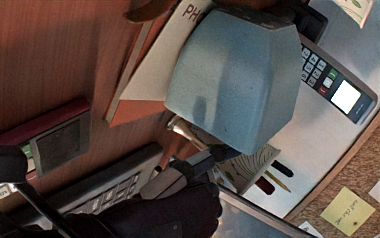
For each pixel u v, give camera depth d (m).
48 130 0.192
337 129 0.495
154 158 0.347
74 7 0.166
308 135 0.539
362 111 0.334
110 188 0.313
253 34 0.211
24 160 0.155
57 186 0.273
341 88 0.348
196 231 0.208
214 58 0.228
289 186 0.589
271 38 0.205
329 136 0.509
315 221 0.549
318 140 0.526
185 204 0.203
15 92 0.172
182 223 0.200
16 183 0.154
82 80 0.210
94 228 0.170
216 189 0.217
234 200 0.330
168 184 0.210
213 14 0.231
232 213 0.340
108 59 0.216
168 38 0.227
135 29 0.216
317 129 0.523
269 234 0.328
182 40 0.243
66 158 0.227
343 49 0.458
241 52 0.215
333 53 0.472
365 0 0.258
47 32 0.163
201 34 0.235
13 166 0.151
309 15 0.370
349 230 0.492
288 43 0.224
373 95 0.323
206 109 0.239
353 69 0.453
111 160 0.318
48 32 0.164
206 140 0.408
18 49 0.155
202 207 0.206
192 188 0.212
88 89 0.221
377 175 0.441
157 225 0.192
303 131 0.544
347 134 0.483
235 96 0.220
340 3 0.293
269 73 0.204
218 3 0.273
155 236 0.189
